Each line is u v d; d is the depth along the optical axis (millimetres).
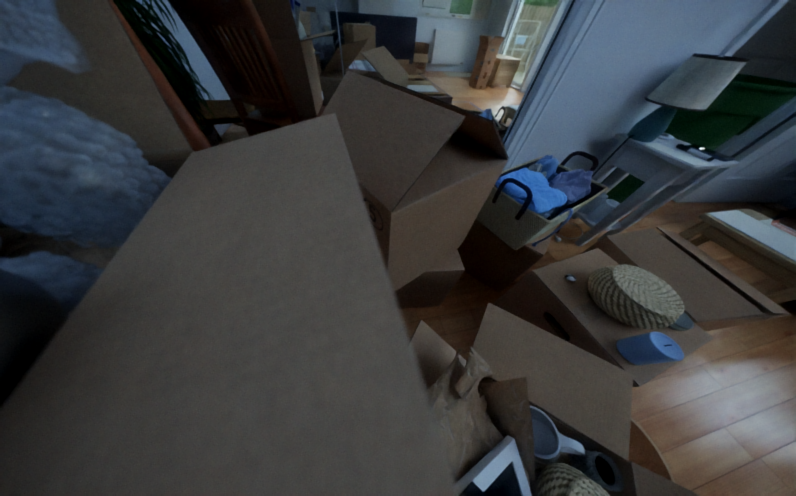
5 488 63
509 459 361
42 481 63
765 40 1374
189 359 80
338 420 61
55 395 79
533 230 621
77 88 174
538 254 730
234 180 165
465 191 422
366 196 357
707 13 684
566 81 763
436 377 425
